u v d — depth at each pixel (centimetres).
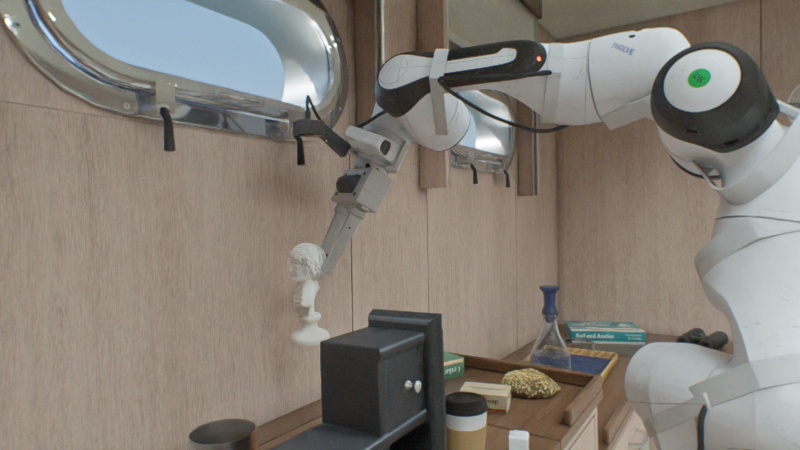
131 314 70.0
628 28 213.5
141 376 71.1
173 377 75.1
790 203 49.2
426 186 131.1
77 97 64.3
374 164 85.1
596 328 199.1
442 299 142.4
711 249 54.1
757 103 49.9
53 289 62.1
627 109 64.1
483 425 67.8
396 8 124.2
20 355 59.2
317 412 93.3
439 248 141.1
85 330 65.1
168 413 74.4
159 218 73.4
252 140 87.4
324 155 102.5
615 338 193.9
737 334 49.0
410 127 79.4
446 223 144.5
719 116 50.6
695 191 201.1
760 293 48.8
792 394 43.9
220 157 82.1
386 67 75.2
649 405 56.5
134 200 70.4
